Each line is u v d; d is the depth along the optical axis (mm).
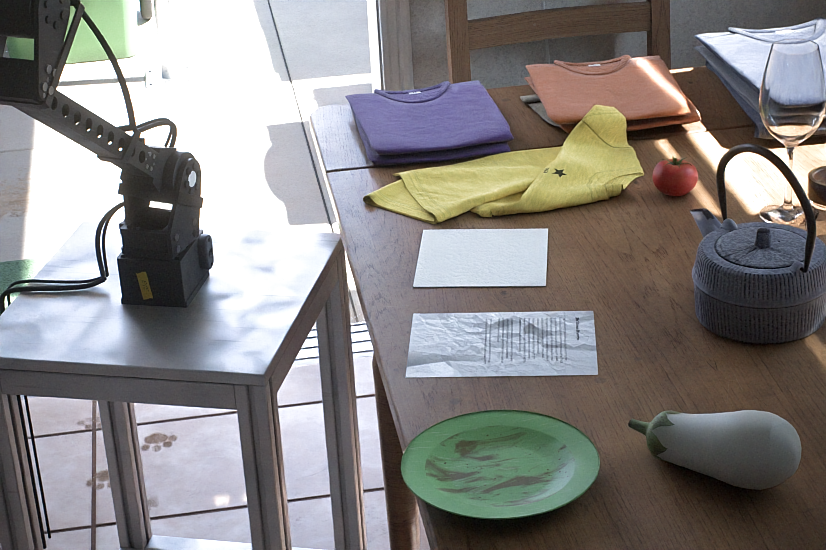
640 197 2331
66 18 1949
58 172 4436
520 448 1786
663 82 2590
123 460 2662
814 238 1897
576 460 1745
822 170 2152
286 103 4785
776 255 1965
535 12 3168
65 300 2310
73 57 5144
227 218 4139
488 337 2011
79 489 3142
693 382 1901
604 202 2323
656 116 2480
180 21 5456
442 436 1796
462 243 2231
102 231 2495
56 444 3282
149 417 3351
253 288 2313
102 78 5035
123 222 2273
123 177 2237
